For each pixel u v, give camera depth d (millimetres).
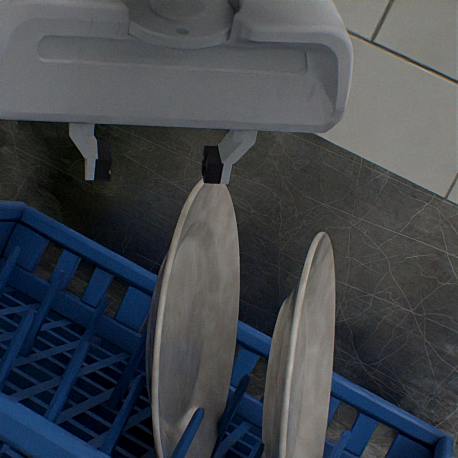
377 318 1054
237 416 952
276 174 1079
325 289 758
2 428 475
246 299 1086
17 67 499
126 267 972
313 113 544
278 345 631
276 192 1079
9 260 822
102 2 485
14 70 500
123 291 1118
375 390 1054
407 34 1066
